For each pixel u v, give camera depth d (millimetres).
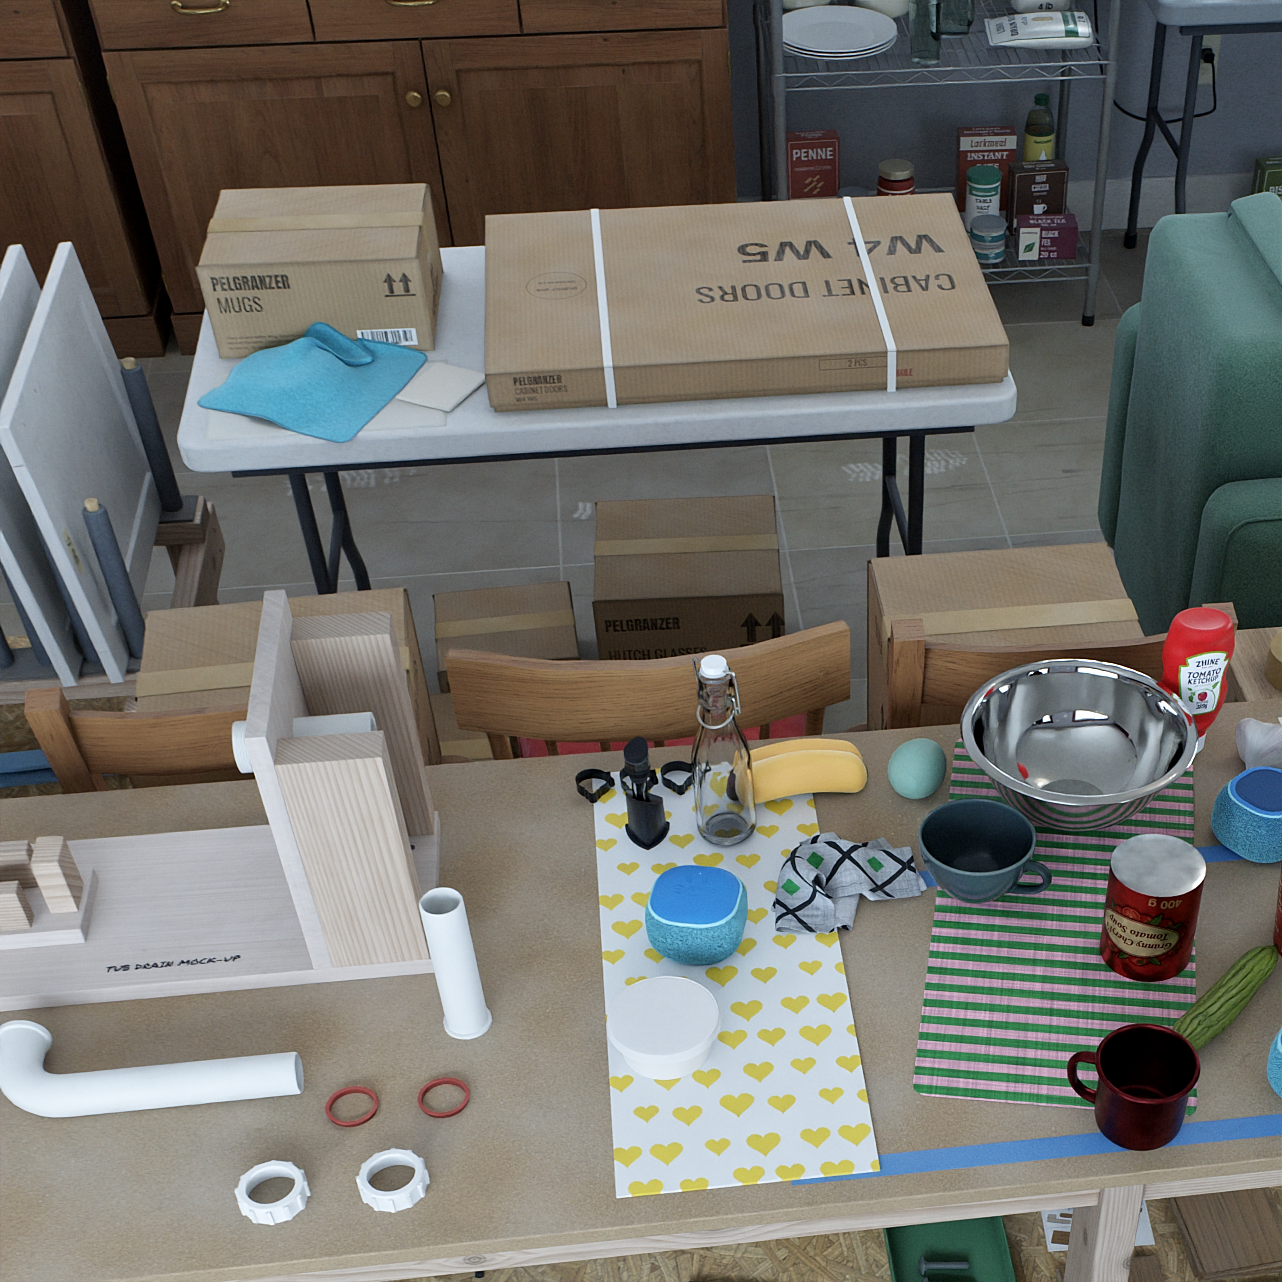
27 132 3967
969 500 3978
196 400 2748
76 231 4128
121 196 4143
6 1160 1624
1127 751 1979
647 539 3354
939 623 2403
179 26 3860
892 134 4634
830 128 4603
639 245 2967
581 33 3985
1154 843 1754
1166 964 1771
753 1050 1718
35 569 2715
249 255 2752
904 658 2050
